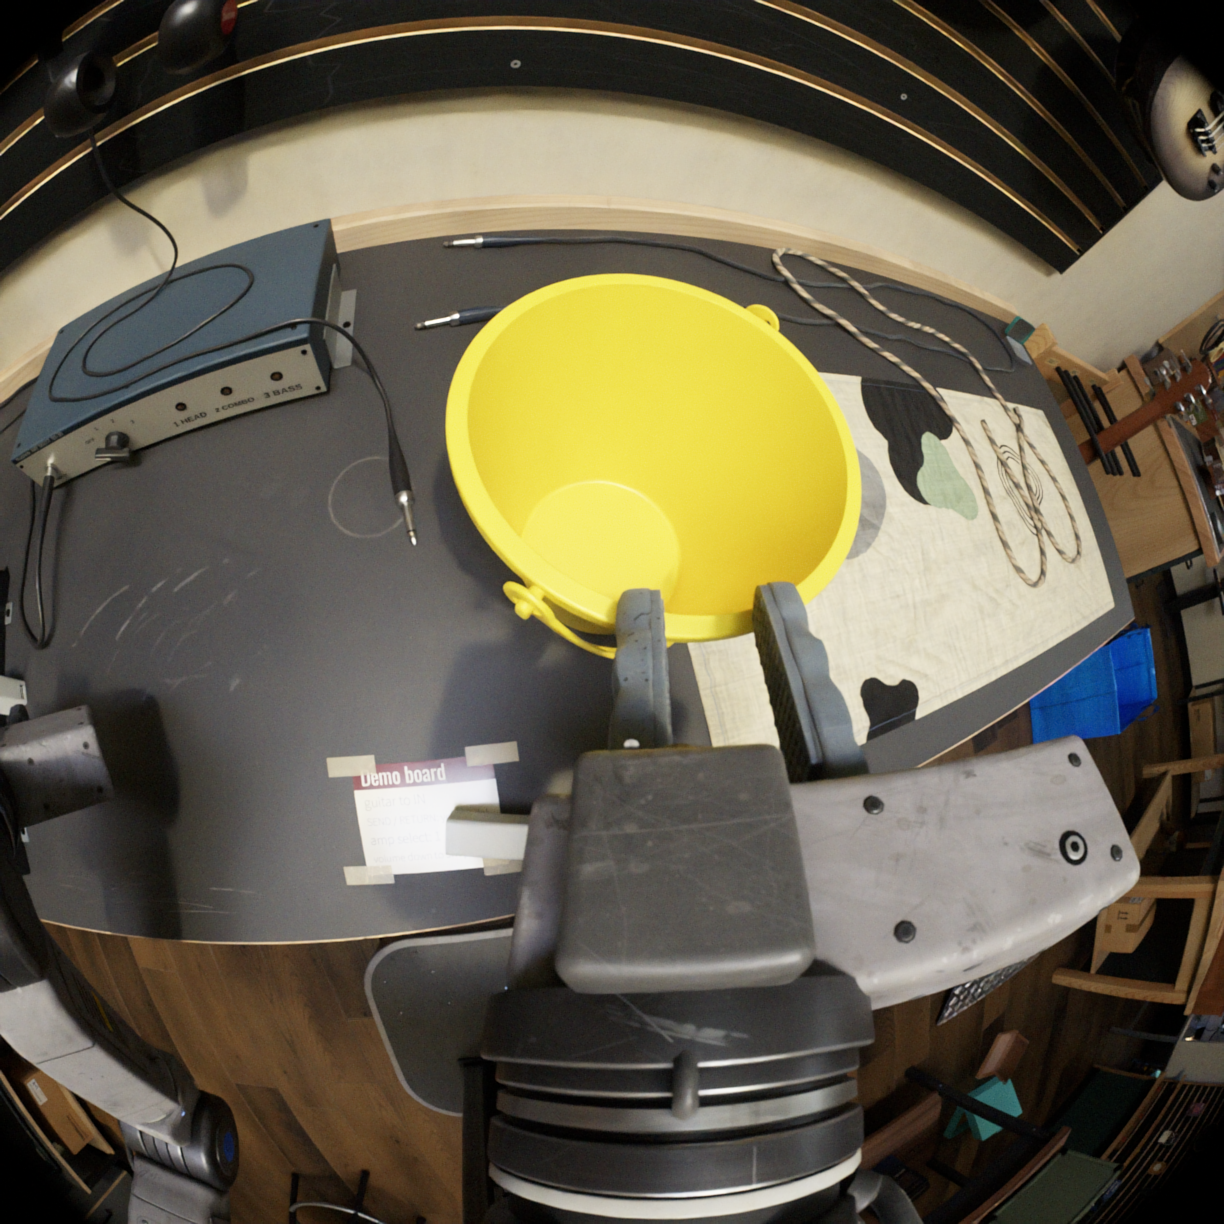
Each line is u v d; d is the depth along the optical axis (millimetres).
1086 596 492
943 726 381
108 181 120
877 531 410
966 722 388
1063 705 1280
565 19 198
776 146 364
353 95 215
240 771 263
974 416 505
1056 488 529
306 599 300
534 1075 50
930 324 543
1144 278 434
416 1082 614
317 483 319
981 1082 1027
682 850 61
